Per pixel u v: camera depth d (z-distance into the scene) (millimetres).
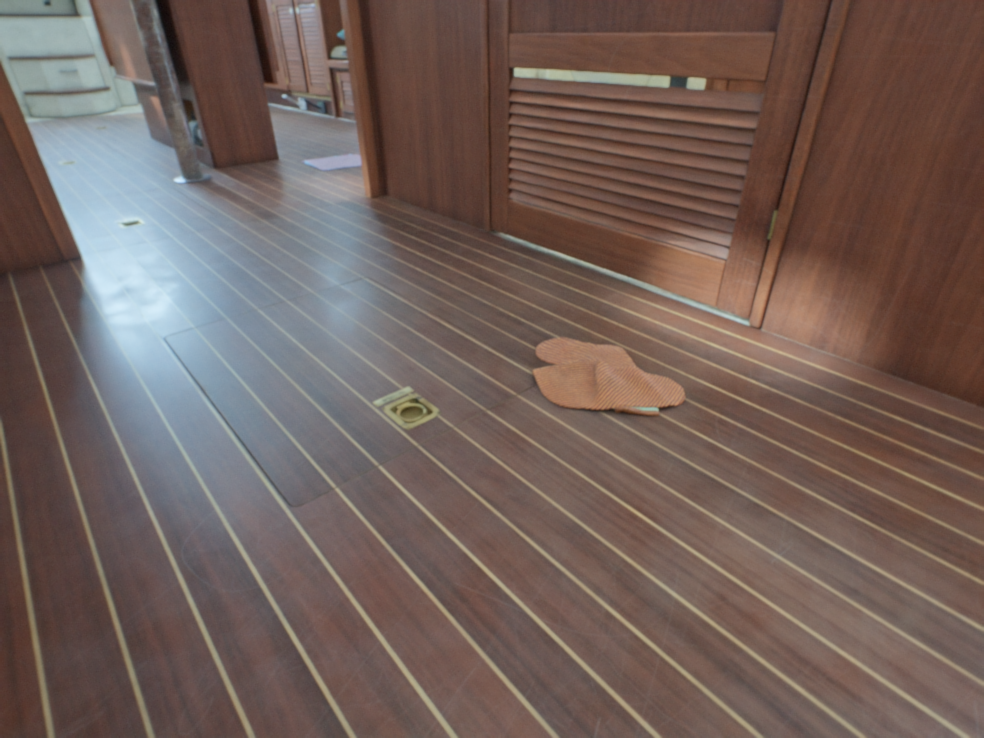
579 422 820
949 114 751
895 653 514
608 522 654
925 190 799
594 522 654
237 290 1253
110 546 632
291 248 1491
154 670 508
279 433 806
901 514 660
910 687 488
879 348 919
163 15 2162
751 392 882
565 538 634
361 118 1784
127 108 4303
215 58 2215
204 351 1015
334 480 721
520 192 1444
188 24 2116
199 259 1426
